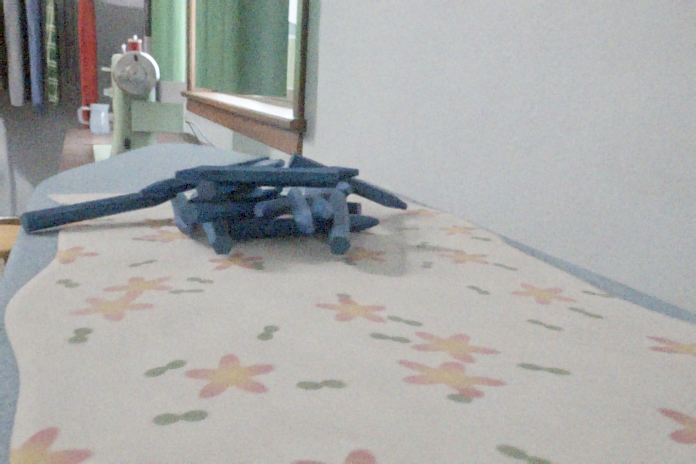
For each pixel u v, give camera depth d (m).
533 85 0.613
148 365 0.252
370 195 0.563
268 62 1.162
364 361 0.268
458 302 0.349
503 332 0.310
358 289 0.360
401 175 0.876
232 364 0.258
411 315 0.325
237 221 0.438
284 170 0.452
